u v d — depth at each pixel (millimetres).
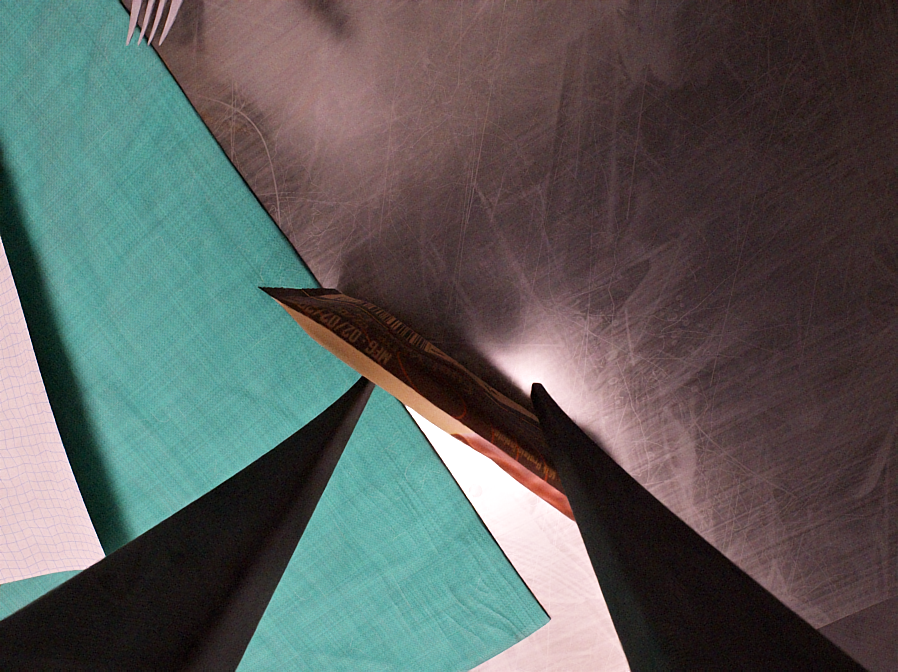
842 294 145
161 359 162
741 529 159
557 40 139
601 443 158
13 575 175
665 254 147
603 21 138
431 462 162
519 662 173
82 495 172
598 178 145
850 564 158
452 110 144
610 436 157
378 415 160
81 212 156
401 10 141
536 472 99
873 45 134
